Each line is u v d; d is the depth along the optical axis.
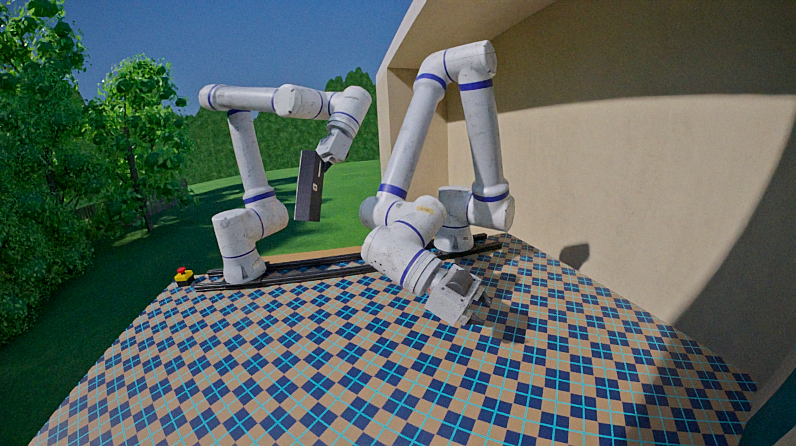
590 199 1.334
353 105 0.695
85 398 0.265
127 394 0.335
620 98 0.984
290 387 0.478
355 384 0.499
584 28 1.057
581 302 0.693
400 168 0.683
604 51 0.987
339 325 0.709
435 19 1.677
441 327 0.683
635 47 0.795
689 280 0.703
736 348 0.423
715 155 0.551
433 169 3.589
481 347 0.588
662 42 0.646
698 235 0.665
